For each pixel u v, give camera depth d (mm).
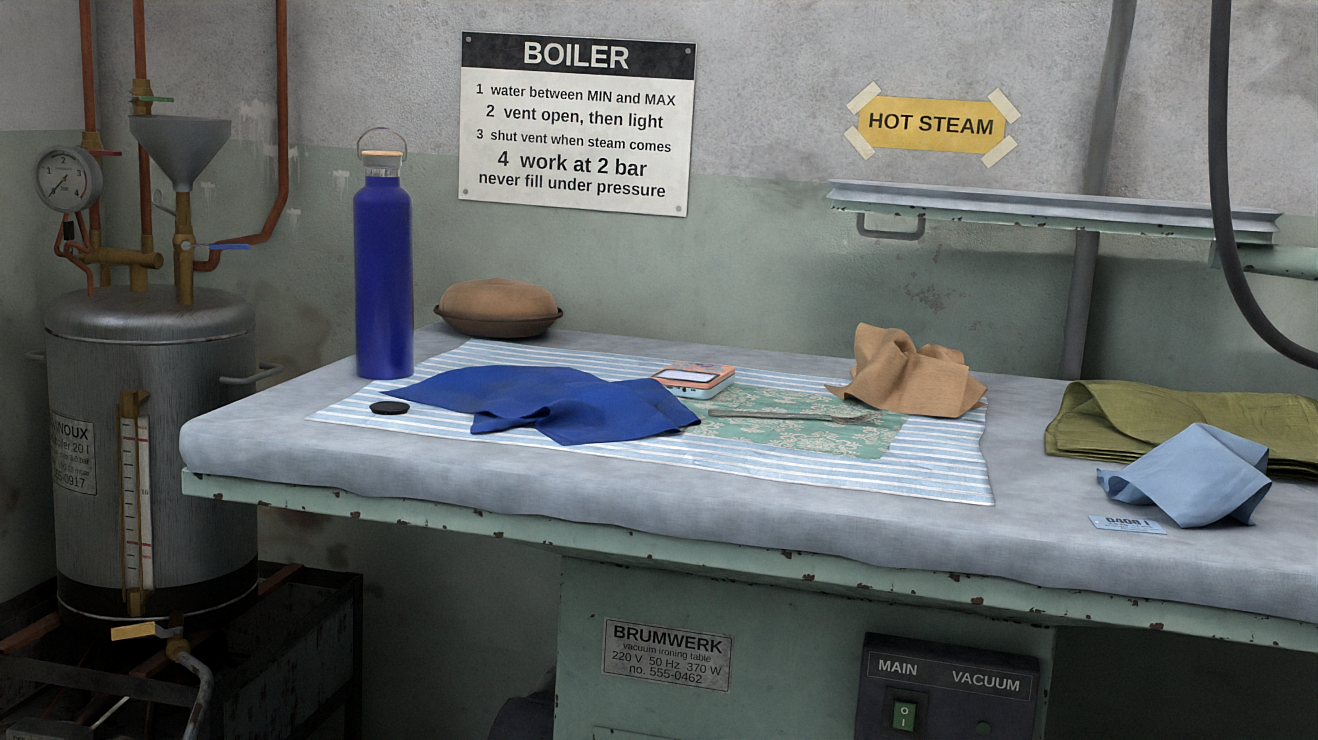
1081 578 1100
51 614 1823
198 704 1566
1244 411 1456
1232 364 1759
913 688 1328
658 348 1804
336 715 2212
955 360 1584
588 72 1877
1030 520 1142
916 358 1526
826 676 1390
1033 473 1290
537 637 2092
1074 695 1905
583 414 1381
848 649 1378
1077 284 1744
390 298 1497
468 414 1386
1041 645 1328
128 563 1699
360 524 2125
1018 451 1370
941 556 1123
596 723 1467
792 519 1148
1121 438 1409
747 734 1426
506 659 2113
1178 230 1569
